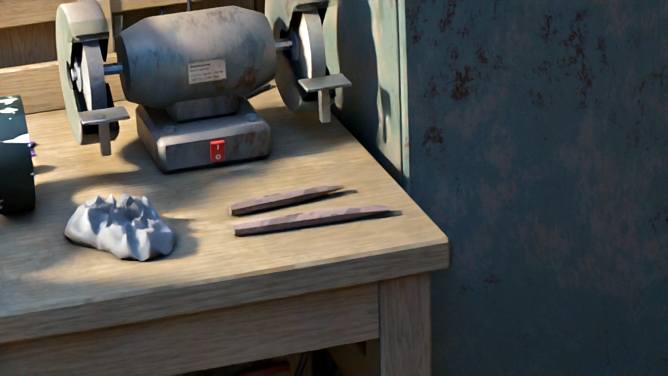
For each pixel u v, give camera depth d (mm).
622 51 2231
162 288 1982
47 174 2328
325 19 2495
